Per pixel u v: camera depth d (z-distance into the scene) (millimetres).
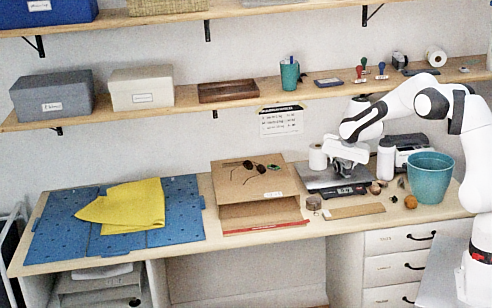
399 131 2557
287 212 2128
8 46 2154
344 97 2445
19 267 1912
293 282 2847
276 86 2212
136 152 2418
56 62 2206
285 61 2115
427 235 2096
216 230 2047
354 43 2346
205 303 2809
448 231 2102
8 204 2439
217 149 2467
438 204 2113
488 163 1586
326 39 2321
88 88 2021
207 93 2168
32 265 1918
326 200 2197
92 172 2430
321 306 2908
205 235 2021
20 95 1966
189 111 2056
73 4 1860
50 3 1848
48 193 2409
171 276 2725
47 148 2354
